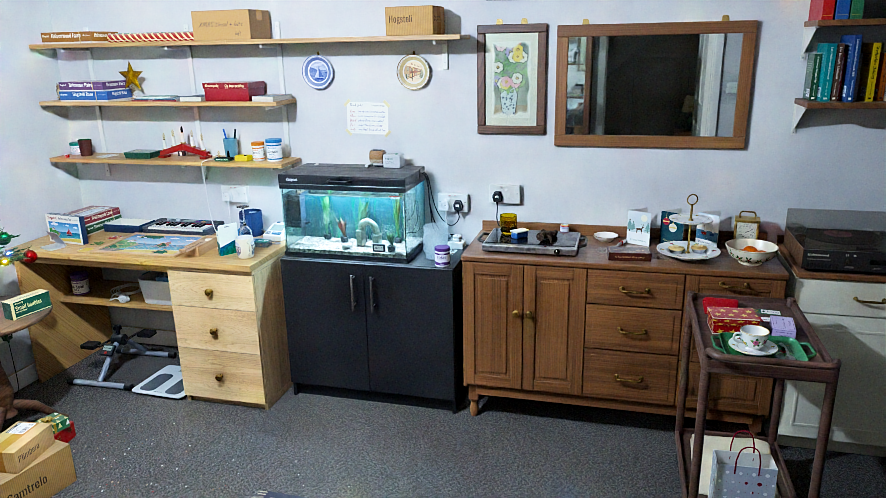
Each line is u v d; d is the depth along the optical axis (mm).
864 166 2825
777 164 2907
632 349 2837
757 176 2941
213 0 3343
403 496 2632
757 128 2887
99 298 3646
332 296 3174
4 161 3379
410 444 2973
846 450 2846
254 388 3235
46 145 3620
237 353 3202
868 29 2685
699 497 2395
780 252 2911
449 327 3066
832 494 2592
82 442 3040
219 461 2879
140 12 3460
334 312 3196
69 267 3726
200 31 3181
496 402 3304
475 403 3166
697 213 3047
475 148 3220
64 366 3730
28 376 3571
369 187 3017
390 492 2657
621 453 2877
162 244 3361
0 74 3331
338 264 3118
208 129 3551
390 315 3125
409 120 3263
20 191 3479
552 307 2877
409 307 3088
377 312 3138
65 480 2722
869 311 2603
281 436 3054
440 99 3196
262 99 3201
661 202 3074
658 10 2855
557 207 3200
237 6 3320
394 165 3196
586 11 2927
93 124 3721
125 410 3302
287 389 3459
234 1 3317
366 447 2957
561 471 2765
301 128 3416
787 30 2756
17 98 3432
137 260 3171
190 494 2670
